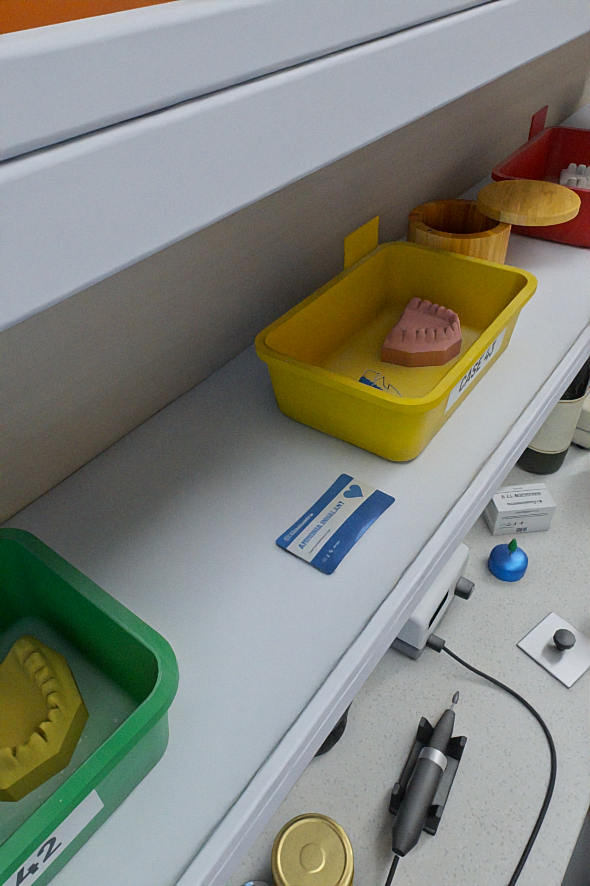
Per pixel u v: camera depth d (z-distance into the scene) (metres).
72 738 0.275
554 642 0.732
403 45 0.137
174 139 0.096
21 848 0.200
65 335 0.373
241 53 0.101
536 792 0.630
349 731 0.682
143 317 0.418
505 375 0.481
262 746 0.280
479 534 0.880
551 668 0.724
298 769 0.281
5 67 0.073
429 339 0.477
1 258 0.081
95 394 0.409
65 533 0.378
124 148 0.090
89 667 0.305
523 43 0.187
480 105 0.713
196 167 0.102
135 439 0.441
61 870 0.247
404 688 0.717
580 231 0.626
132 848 0.252
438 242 0.535
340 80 0.123
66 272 0.090
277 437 0.437
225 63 0.099
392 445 0.398
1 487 0.376
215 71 0.098
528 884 0.573
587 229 0.621
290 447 0.428
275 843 0.541
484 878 0.578
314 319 0.463
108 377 0.412
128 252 0.097
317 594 0.339
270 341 0.427
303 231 0.528
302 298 0.564
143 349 0.429
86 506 0.394
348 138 0.133
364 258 0.505
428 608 0.697
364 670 0.310
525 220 0.537
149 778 0.271
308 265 0.552
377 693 0.713
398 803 0.603
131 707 0.290
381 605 0.319
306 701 0.295
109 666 0.294
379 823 0.615
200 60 0.095
